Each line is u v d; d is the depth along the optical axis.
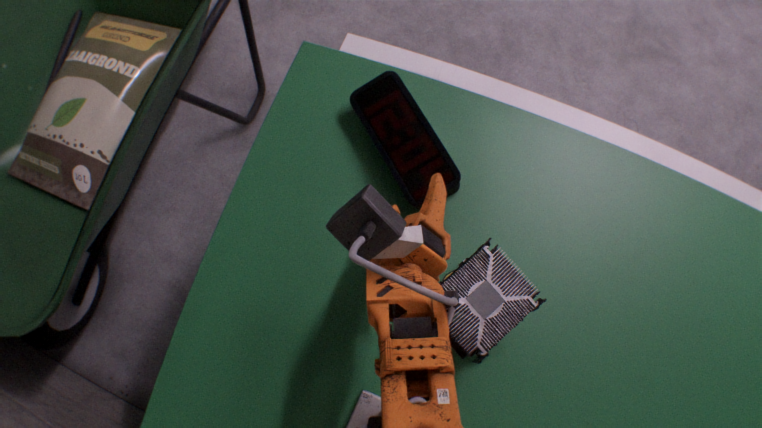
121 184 0.877
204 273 0.561
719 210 0.573
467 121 0.601
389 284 0.405
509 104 0.609
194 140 1.361
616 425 0.517
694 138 1.355
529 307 0.495
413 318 0.384
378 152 0.592
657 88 1.393
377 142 0.562
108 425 0.964
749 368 0.526
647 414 0.519
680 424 0.514
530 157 0.590
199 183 1.332
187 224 1.306
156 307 1.256
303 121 0.602
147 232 1.302
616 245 0.564
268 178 0.586
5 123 0.966
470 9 1.453
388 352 0.351
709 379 0.525
